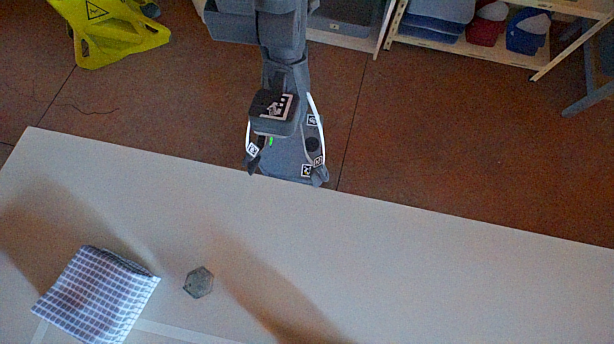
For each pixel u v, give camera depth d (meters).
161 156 0.713
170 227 0.655
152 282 0.592
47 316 0.524
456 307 0.607
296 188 0.690
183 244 0.643
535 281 0.626
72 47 1.687
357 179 1.437
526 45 1.532
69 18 1.349
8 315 0.591
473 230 0.661
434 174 1.451
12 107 1.548
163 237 0.647
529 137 1.528
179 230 0.653
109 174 0.695
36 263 0.626
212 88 1.605
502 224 1.371
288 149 1.311
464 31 1.610
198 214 0.666
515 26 1.534
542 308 0.608
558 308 0.609
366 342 0.583
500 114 1.572
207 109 1.560
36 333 0.581
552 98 1.611
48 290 0.550
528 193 1.424
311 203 0.678
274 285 0.617
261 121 0.303
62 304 0.539
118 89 1.595
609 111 1.588
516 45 1.540
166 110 1.554
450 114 1.568
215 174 0.699
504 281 0.625
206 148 1.483
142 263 0.628
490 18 1.492
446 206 1.397
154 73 1.633
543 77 1.658
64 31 1.726
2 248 0.635
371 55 1.695
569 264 0.639
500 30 1.488
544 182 1.444
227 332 0.586
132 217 0.661
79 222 0.656
